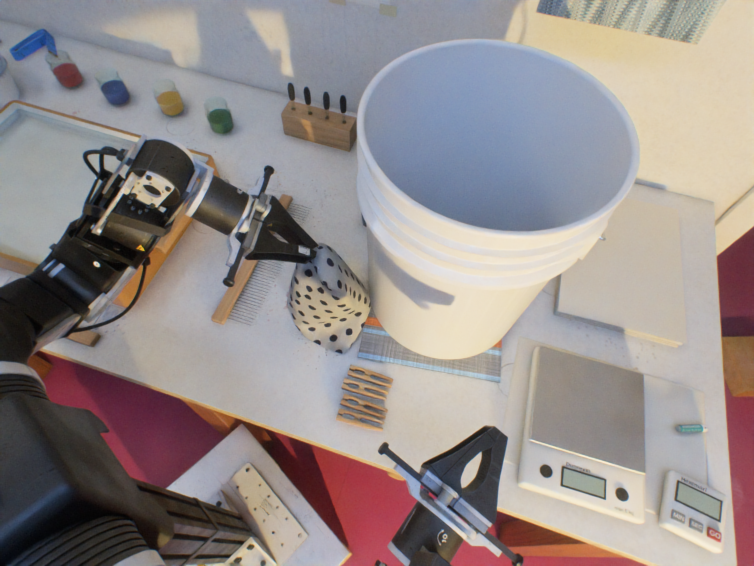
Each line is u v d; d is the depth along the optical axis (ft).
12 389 1.179
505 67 1.945
